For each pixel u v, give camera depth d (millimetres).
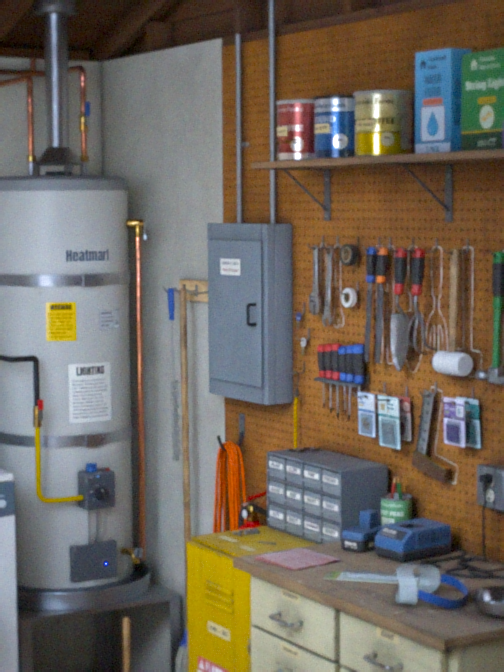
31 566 5041
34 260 4938
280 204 4542
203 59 4898
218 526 4862
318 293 4336
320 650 3532
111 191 5014
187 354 5099
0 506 4626
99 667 5703
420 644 3194
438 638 3096
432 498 3973
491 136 3507
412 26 3939
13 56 5453
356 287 4221
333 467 4066
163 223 5199
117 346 5078
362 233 4183
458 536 3887
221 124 4821
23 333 4975
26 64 5403
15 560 4680
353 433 4272
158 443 5320
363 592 3461
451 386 3879
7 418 5048
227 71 4770
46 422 4981
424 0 3898
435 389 3930
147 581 5223
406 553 3739
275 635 3725
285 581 3601
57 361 4962
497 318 3649
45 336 4955
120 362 5099
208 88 4880
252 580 3787
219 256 4670
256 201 4660
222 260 4655
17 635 4893
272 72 4497
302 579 3585
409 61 3958
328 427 4381
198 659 4204
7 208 4968
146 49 5250
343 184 4255
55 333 4953
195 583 4196
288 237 4484
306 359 4463
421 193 3944
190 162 5010
